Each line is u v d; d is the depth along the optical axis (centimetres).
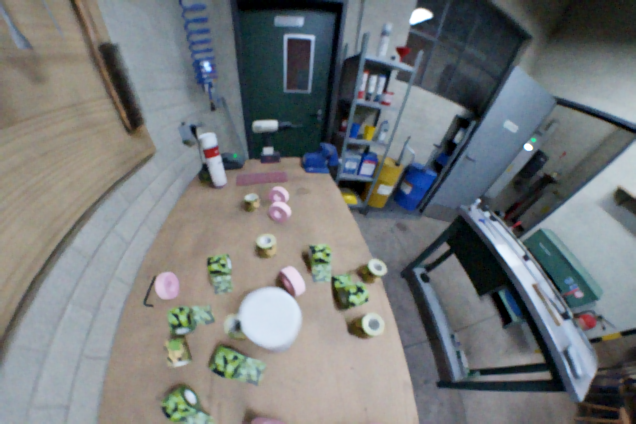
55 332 15.6
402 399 23.9
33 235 12.3
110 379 23.7
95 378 21.3
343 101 114.9
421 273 122.8
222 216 54.8
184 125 54.0
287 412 24.1
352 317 34.9
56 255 17.3
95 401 19.3
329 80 105.0
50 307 15.5
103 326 26.9
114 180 28.7
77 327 20.4
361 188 207.0
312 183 68.3
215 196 62.7
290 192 63.4
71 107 13.0
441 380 85.6
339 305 36.6
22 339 9.8
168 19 24.3
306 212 55.8
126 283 36.2
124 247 35.9
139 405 21.9
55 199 15.4
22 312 10.6
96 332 24.7
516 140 76.0
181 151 60.7
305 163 74.4
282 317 15.6
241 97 109.1
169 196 56.7
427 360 97.3
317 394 26.0
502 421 54.7
